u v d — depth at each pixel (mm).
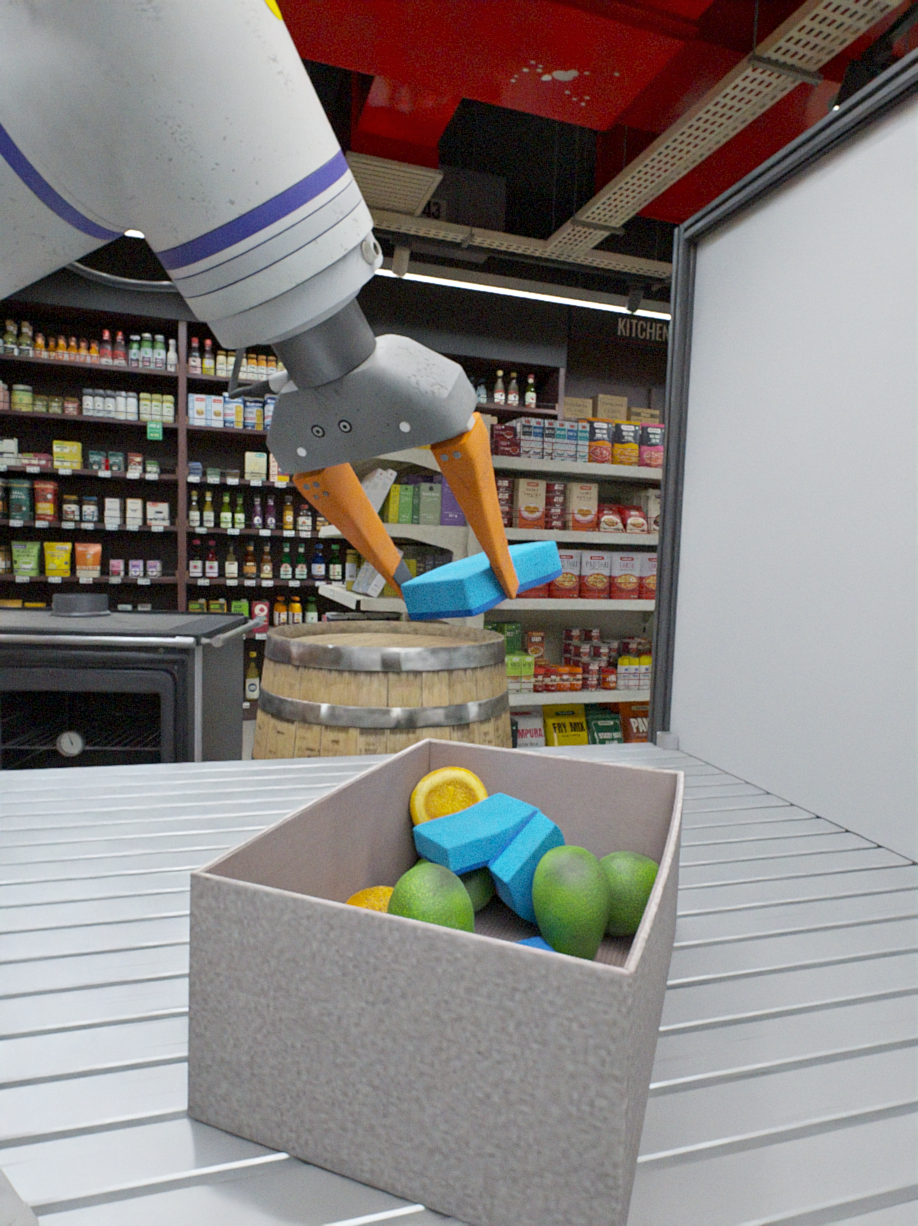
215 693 2043
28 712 2026
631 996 334
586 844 687
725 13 2604
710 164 3488
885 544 886
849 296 943
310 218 316
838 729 954
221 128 287
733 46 2625
